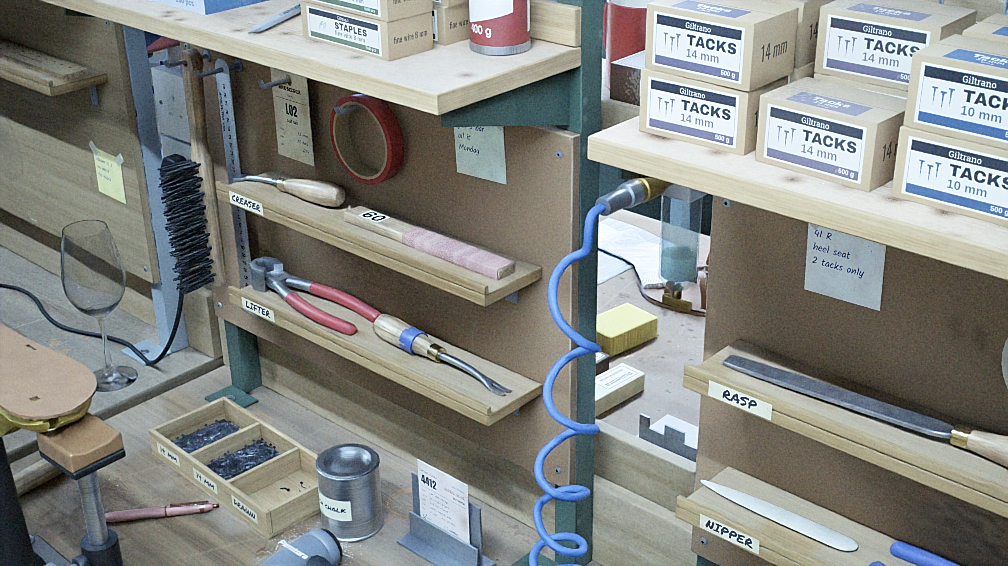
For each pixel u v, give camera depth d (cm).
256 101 144.9
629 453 134.8
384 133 126.8
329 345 136.9
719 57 84.5
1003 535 97.9
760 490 111.2
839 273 99.8
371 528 143.0
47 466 153.1
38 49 175.5
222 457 154.7
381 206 136.0
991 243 72.9
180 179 149.8
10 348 121.5
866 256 97.6
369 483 140.5
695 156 86.3
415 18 108.3
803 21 87.3
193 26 119.1
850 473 105.8
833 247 99.3
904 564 101.9
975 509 98.8
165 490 152.0
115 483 153.4
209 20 121.1
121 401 170.6
